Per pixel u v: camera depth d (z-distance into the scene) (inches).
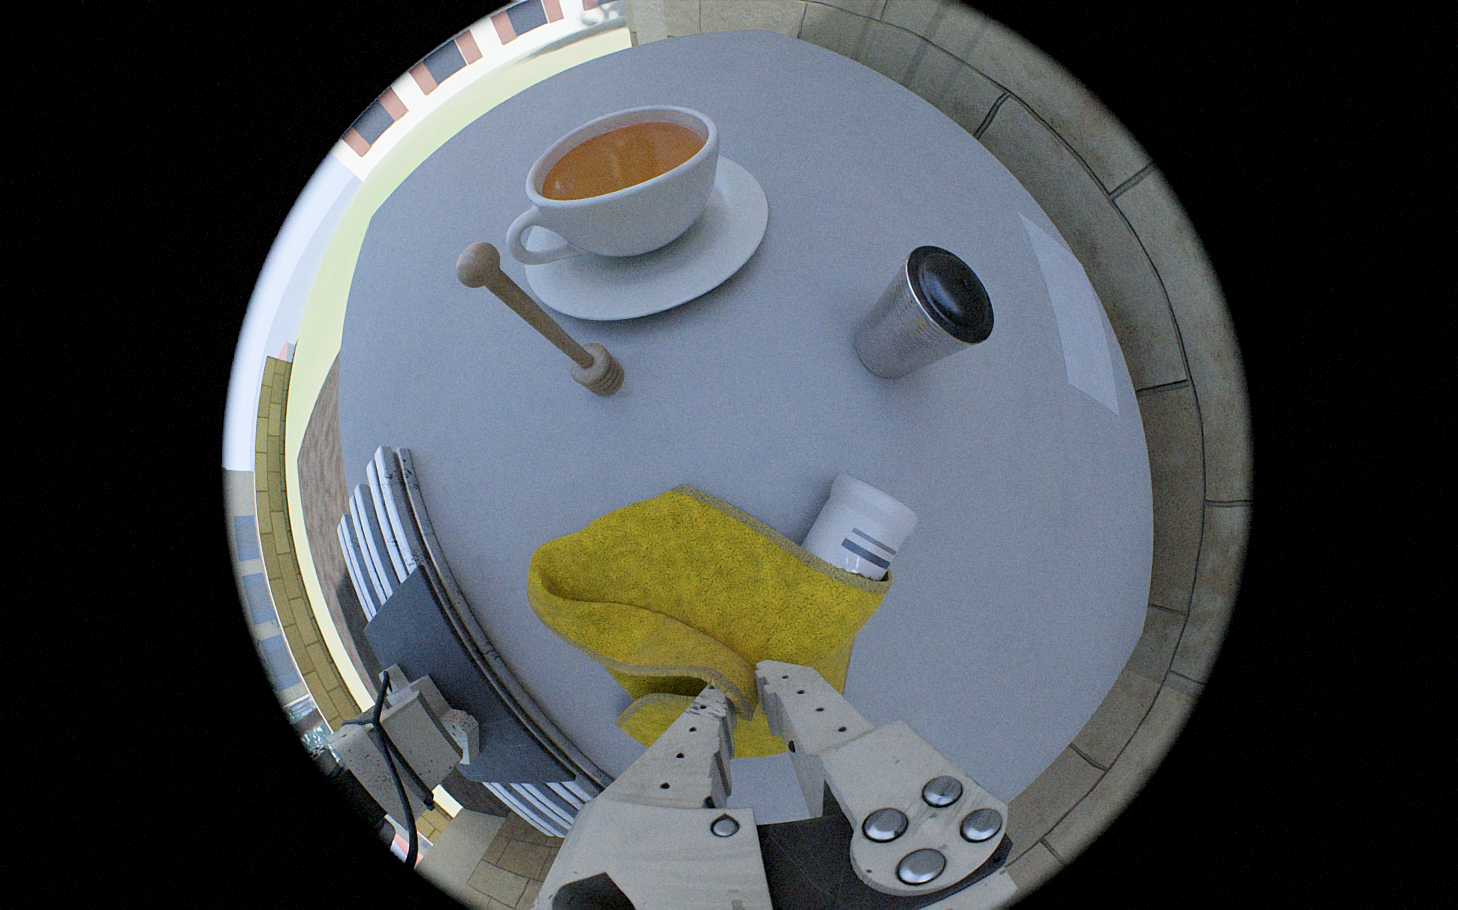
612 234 4.25
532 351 6.04
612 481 6.05
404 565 4.69
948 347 4.02
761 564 5.29
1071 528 6.51
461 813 25.51
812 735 2.05
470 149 6.06
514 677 5.79
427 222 5.93
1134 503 6.83
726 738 2.55
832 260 6.36
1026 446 6.46
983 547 6.32
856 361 6.30
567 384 6.06
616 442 6.07
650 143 3.86
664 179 3.42
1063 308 6.75
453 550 5.82
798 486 6.18
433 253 5.94
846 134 6.60
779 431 6.20
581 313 5.37
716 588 5.46
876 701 6.12
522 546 5.93
